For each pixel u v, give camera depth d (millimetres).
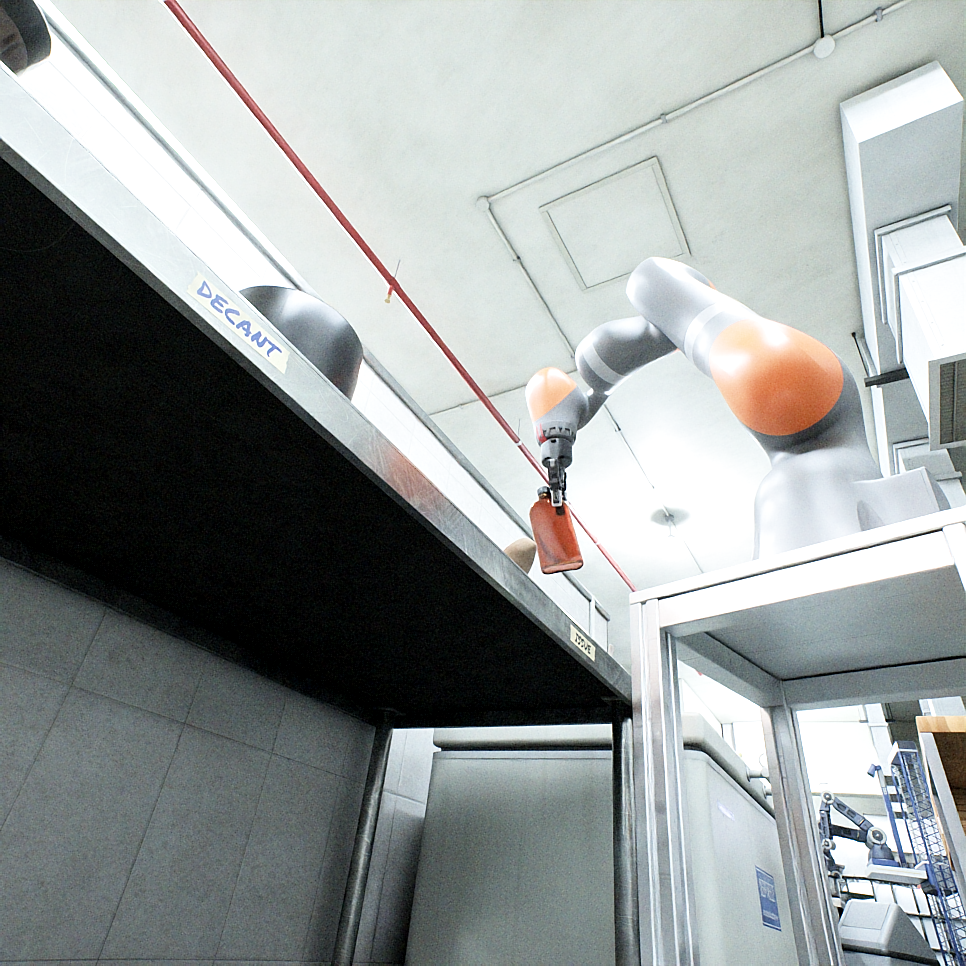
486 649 1003
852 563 627
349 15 2597
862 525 753
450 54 2672
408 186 3189
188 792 1016
